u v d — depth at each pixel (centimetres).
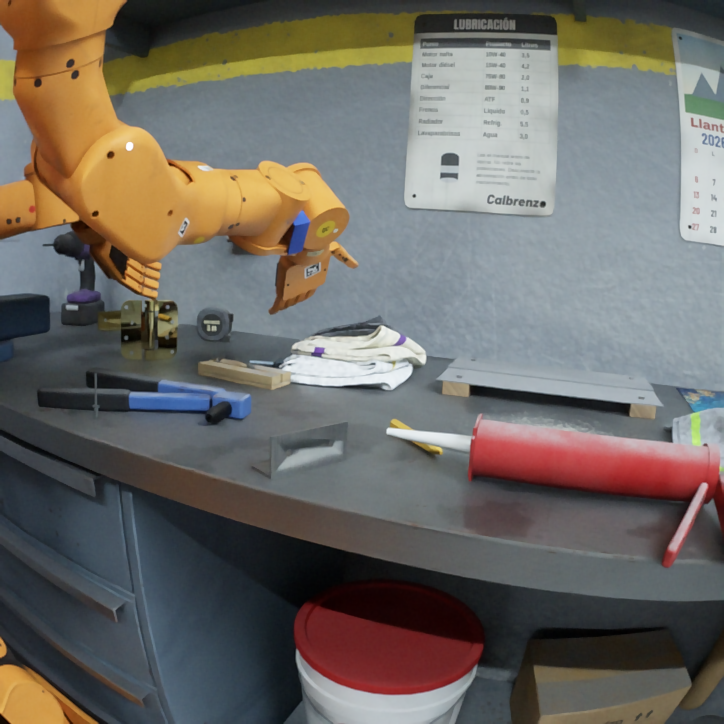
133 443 55.6
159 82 133.8
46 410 62.0
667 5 90.2
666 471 45.5
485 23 104.8
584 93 100.5
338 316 123.7
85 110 38.3
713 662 84.6
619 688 83.7
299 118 121.5
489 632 120.1
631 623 108.1
